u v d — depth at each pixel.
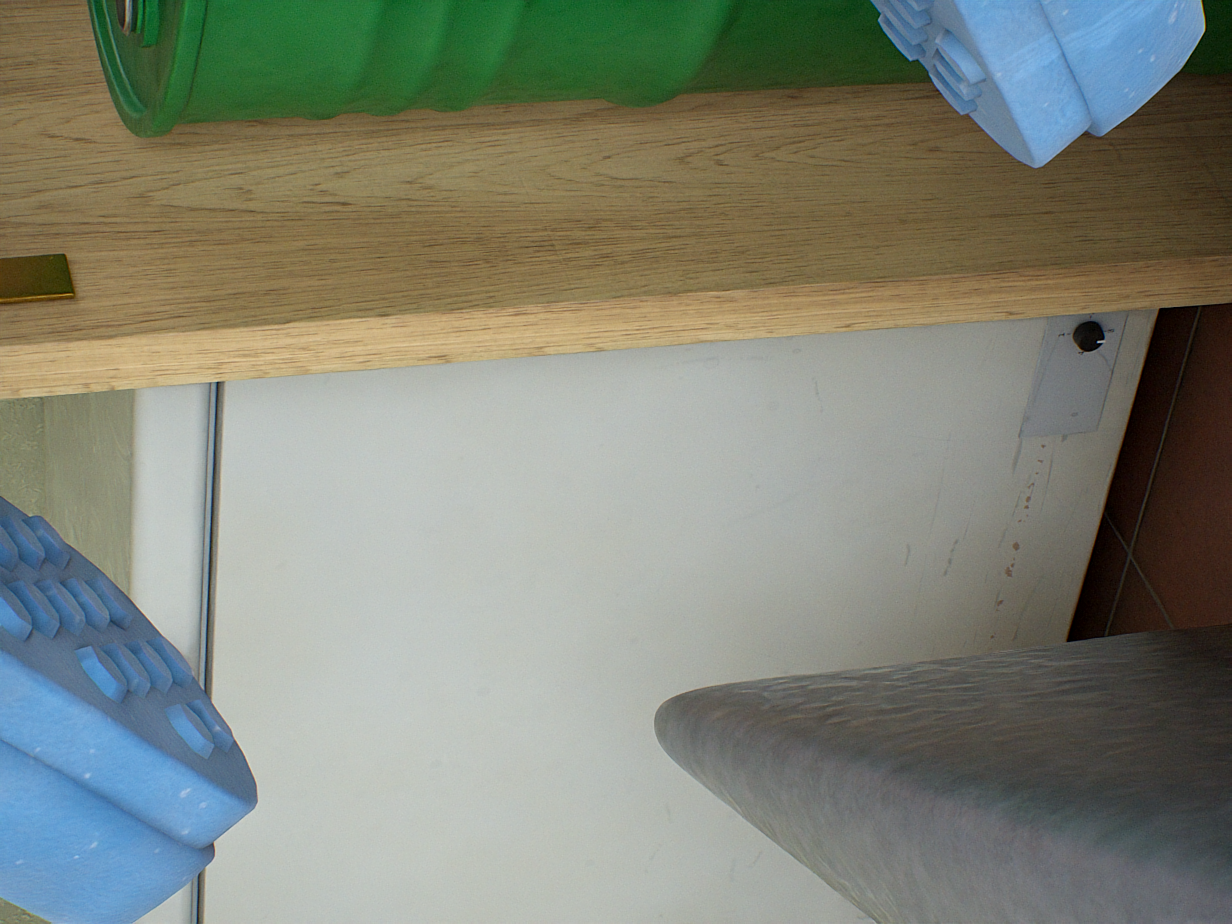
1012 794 1.108
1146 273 2.008
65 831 0.136
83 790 0.135
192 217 1.922
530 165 2.006
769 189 2.016
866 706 1.339
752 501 2.457
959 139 2.089
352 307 1.868
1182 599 2.540
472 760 2.563
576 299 1.899
